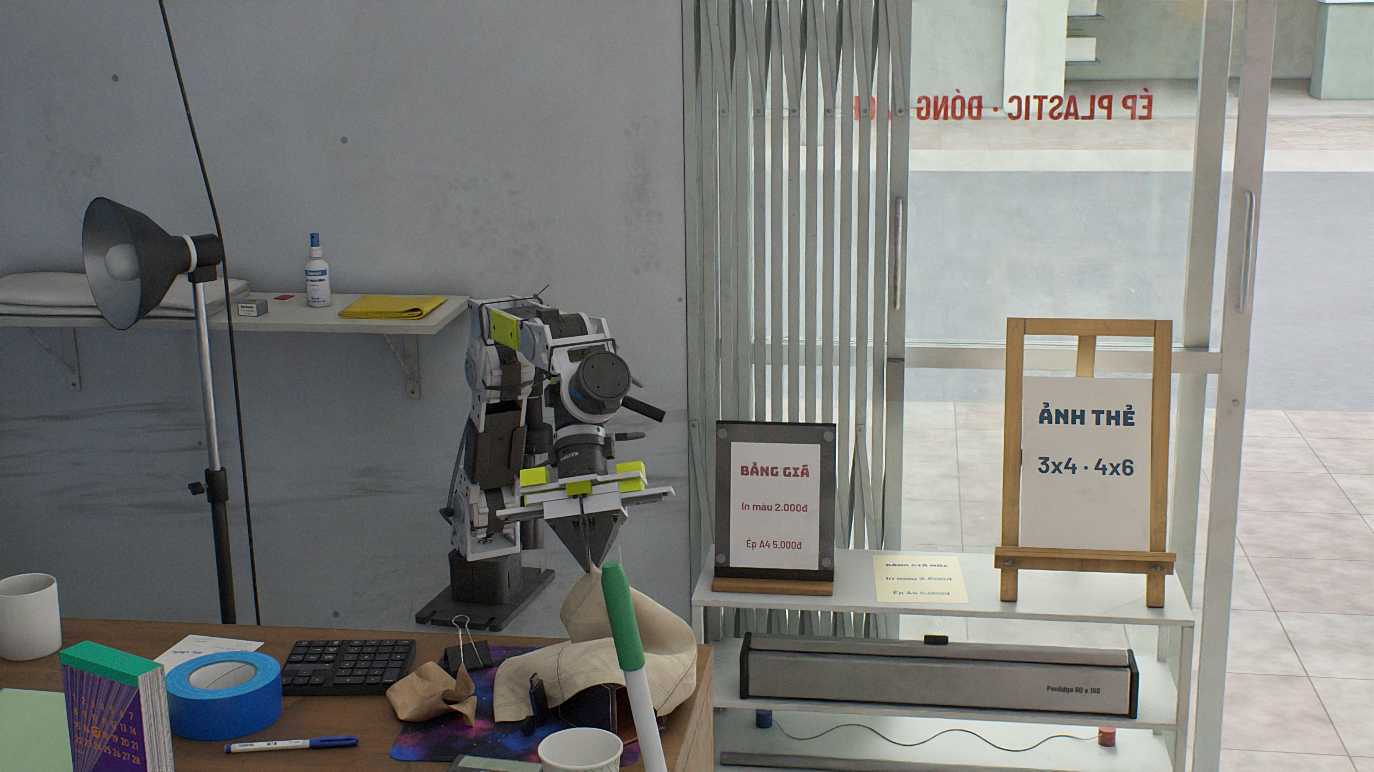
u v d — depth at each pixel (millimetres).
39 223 3094
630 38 2854
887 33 2789
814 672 2753
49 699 1919
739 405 2993
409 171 2970
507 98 2911
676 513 3068
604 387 1845
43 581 2090
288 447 3142
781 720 3015
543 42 2877
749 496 2778
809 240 2898
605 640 1865
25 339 3159
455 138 2942
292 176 3002
